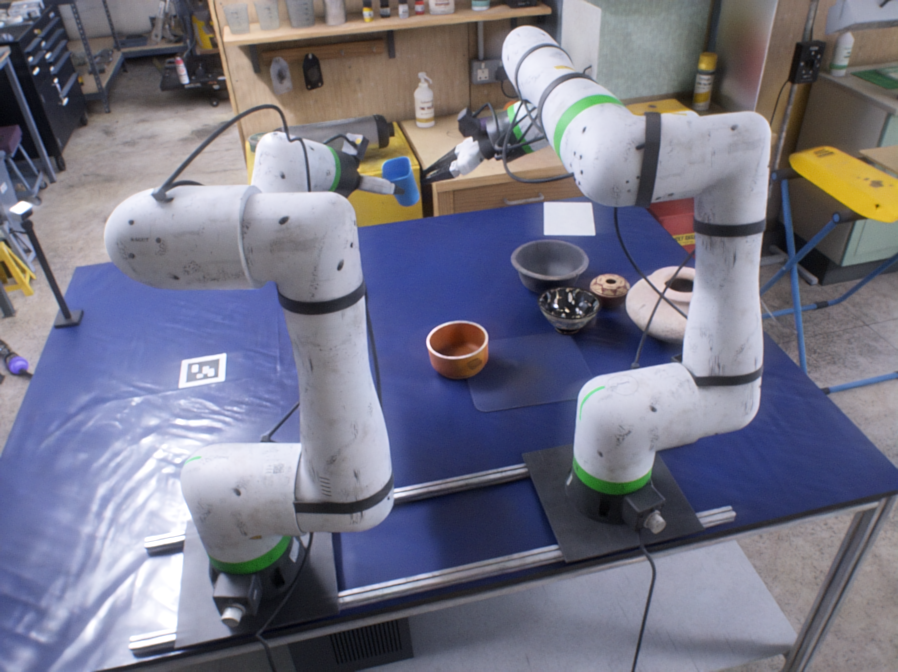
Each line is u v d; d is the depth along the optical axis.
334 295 0.837
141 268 0.809
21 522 1.295
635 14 2.624
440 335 1.634
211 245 0.792
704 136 0.975
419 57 2.692
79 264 3.772
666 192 1.000
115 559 1.224
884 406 2.699
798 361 2.931
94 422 1.507
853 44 3.142
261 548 1.070
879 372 2.858
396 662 1.715
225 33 2.371
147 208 0.800
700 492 1.302
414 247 2.061
